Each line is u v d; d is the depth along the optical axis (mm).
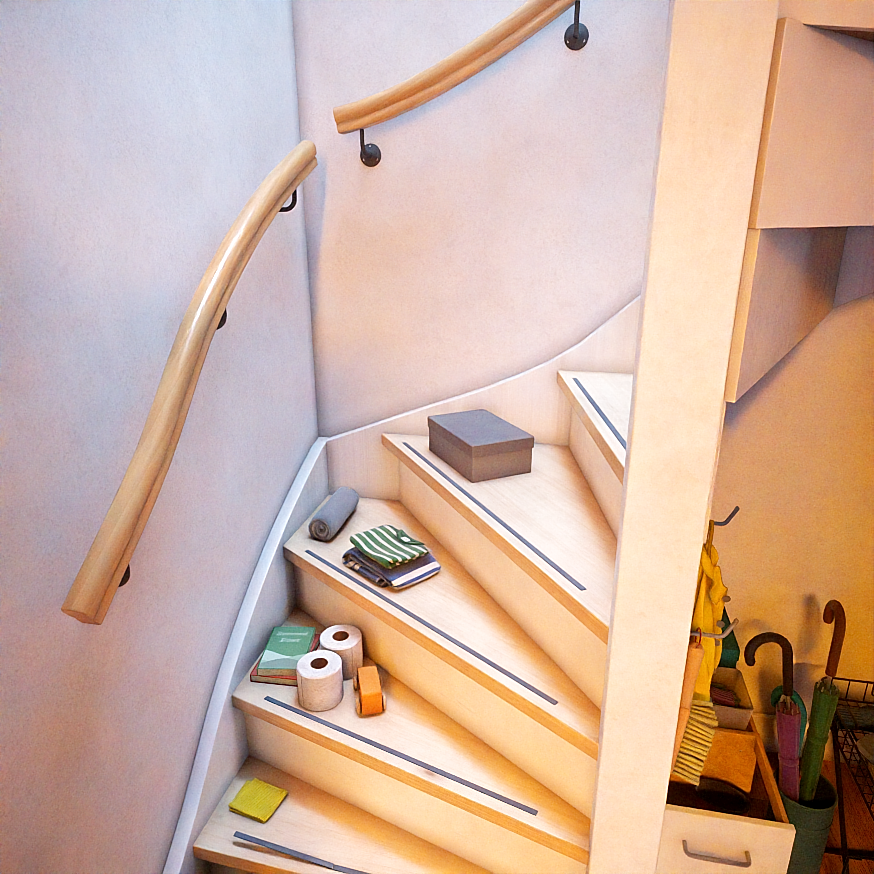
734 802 1660
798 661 2122
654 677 1069
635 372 958
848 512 1943
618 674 1080
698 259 862
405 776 1428
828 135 877
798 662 2123
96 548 1088
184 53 1355
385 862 1473
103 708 1241
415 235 1946
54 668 1113
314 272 2043
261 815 1572
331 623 1886
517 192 1852
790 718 1505
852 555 1980
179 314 1397
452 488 1703
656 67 1691
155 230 1300
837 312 1783
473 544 1703
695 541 983
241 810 1583
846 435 1877
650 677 1070
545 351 1975
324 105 1883
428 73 1714
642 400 934
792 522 1986
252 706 1619
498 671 1379
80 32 1078
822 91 844
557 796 1362
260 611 1778
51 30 1020
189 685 1530
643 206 1798
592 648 1270
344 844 1515
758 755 1626
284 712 1590
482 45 1669
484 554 1651
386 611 1588
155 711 1405
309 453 2129
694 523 975
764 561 2041
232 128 1556
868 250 1688
